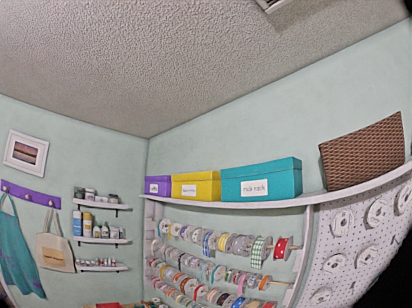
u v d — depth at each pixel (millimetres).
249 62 549
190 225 724
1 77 537
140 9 372
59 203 821
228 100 809
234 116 778
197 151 921
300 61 494
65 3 304
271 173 408
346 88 357
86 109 947
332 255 194
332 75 411
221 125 831
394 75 153
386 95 199
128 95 796
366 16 176
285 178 369
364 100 288
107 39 466
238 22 398
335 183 249
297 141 496
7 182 595
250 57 525
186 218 822
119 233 973
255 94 707
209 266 512
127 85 717
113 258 844
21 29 325
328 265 174
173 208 934
